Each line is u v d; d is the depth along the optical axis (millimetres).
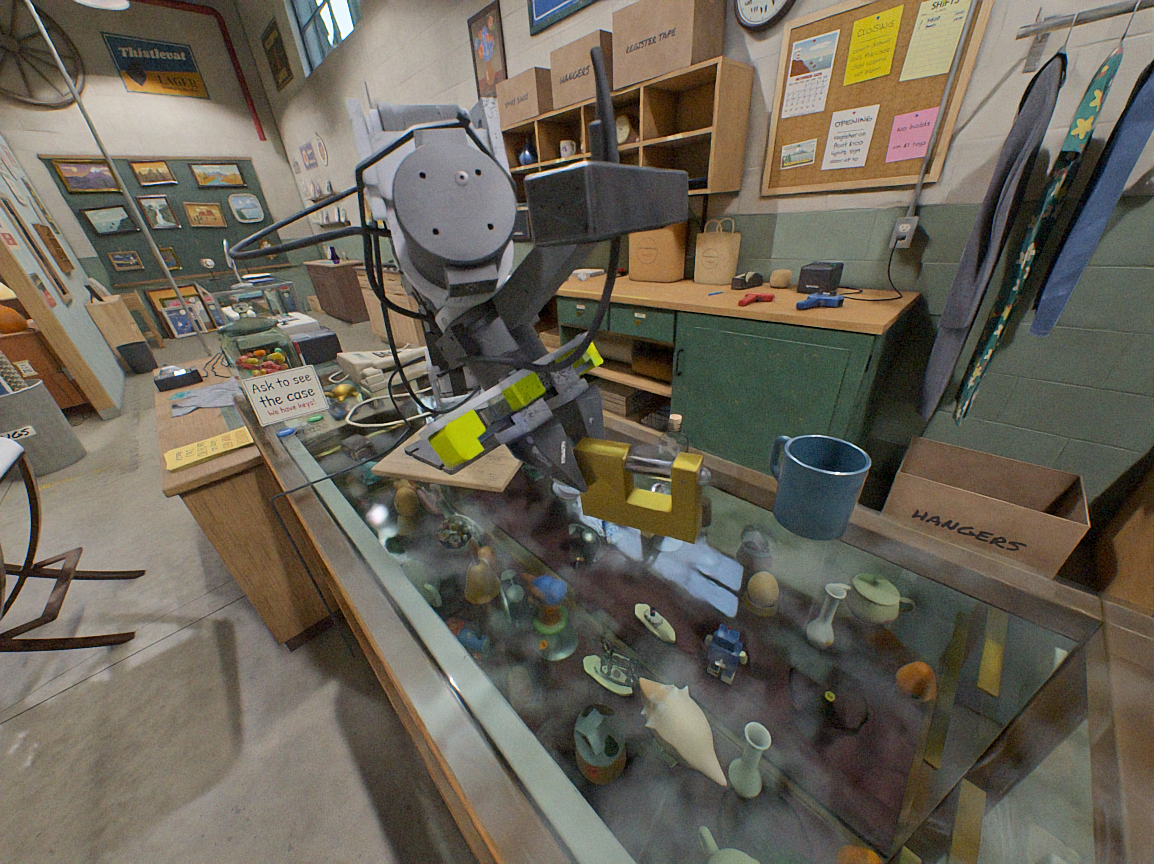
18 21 4677
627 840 721
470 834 754
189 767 1146
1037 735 438
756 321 1629
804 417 1633
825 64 1620
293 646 1434
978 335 1610
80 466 2789
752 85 1824
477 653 1024
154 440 3069
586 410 287
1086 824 915
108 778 1137
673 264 2245
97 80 5166
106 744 1215
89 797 1101
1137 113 915
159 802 1079
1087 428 1496
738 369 1758
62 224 5316
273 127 6425
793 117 1758
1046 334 1140
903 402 1873
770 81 1776
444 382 598
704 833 518
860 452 444
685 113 2061
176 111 5691
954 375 1708
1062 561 1366
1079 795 958
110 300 4637
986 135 1407
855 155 1659
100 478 2623
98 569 1880
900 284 1722
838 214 1782
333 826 1009
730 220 2079
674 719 459
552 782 295
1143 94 903
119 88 5301
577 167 144
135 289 5794
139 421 3422
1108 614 386
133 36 5253
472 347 256
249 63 6035
